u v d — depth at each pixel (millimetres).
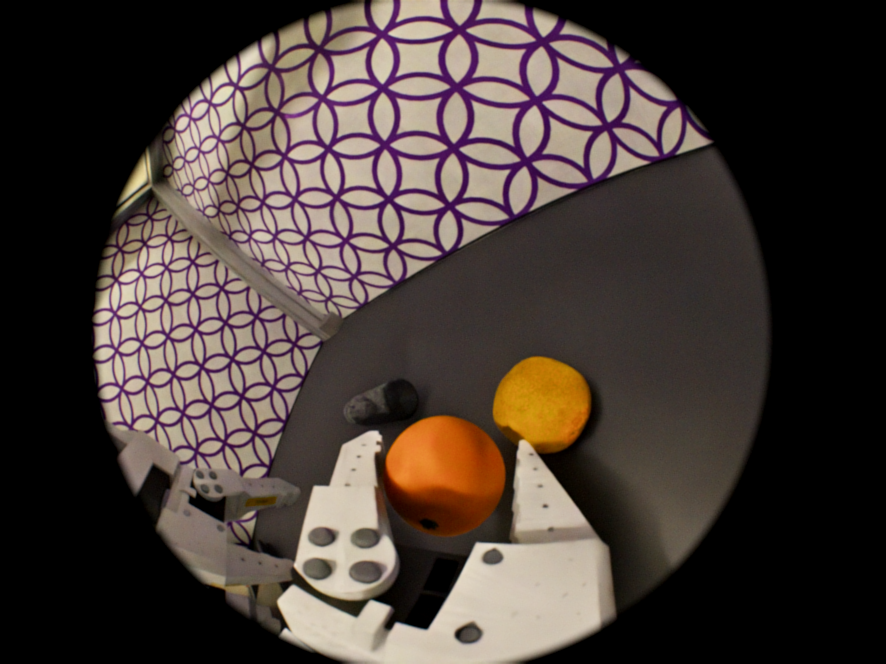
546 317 186
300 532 234
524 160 229
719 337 73
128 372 222
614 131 155
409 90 184
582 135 178
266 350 499
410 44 130
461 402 200
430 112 206
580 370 143
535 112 177
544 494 63
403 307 378
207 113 171
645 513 65
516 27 93
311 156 268
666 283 118
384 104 202
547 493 63
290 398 513
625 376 118
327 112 211
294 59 134
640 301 131
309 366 566
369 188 304
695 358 84
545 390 107
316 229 379
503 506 125
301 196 327
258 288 498
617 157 180
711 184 93
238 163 272
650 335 116
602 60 91
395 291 441
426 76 167
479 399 189
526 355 181
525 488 68
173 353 326
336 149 258
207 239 388
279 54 122
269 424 460
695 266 100
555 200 257
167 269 328
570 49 96
